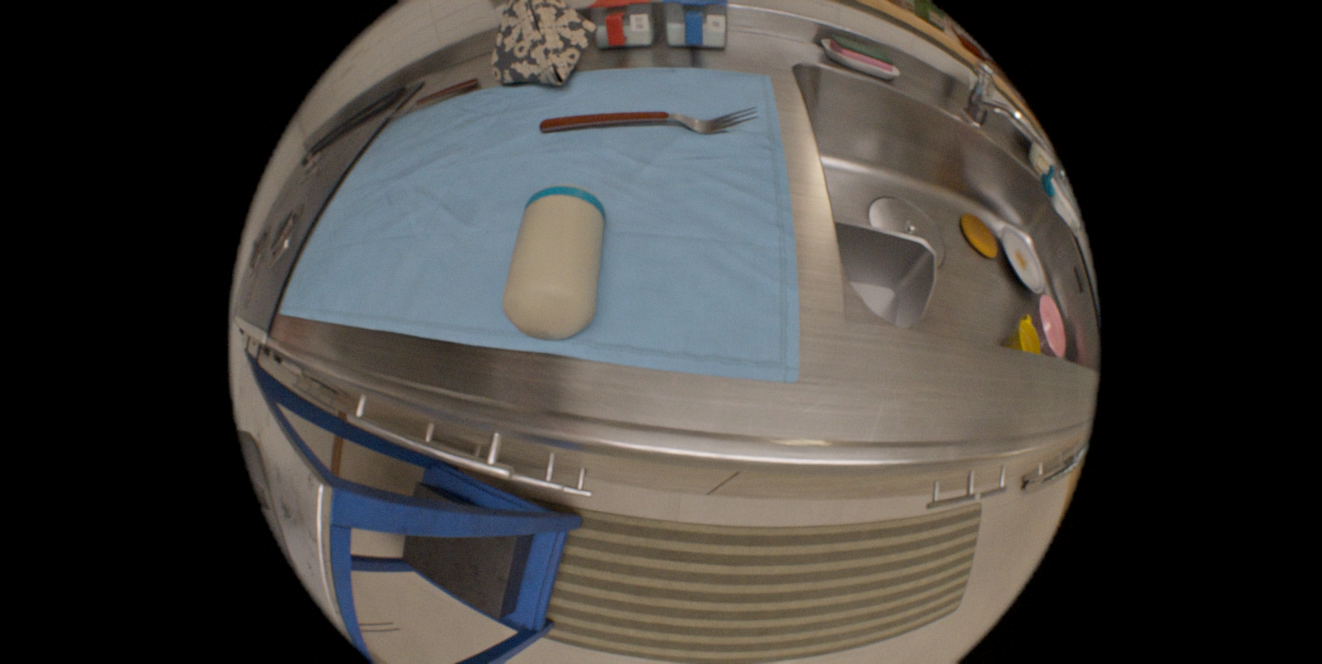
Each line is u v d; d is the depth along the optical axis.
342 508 0.188
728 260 0.249
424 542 0.693
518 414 0.211
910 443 0.193
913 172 0.516
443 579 0.654
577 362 0.225
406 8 0.273
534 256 0.191
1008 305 0.435
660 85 0.353
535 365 0.226
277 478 0.160
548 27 0.293
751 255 0.250
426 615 0.790
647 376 0.220
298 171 0.480
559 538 0.812
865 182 0.538
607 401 0.215
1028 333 0.357
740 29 0.445
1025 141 0.348
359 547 0.871
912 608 0.738
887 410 0.203
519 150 0.315
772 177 0.281
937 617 0.686
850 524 0.905
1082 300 0.278
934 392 0.205
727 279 0.243
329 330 0.249
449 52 0.467
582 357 0.226
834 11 0.361
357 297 0.259
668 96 0.340
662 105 0.332
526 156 0.309
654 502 0.976
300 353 0.239
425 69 0.492
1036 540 0.654
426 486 0.771
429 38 0.422
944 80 0.377
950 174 0.483
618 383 0.219
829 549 0.879
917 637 0.671
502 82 0.376
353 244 0.290
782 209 0.266
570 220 0.204
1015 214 0.472
